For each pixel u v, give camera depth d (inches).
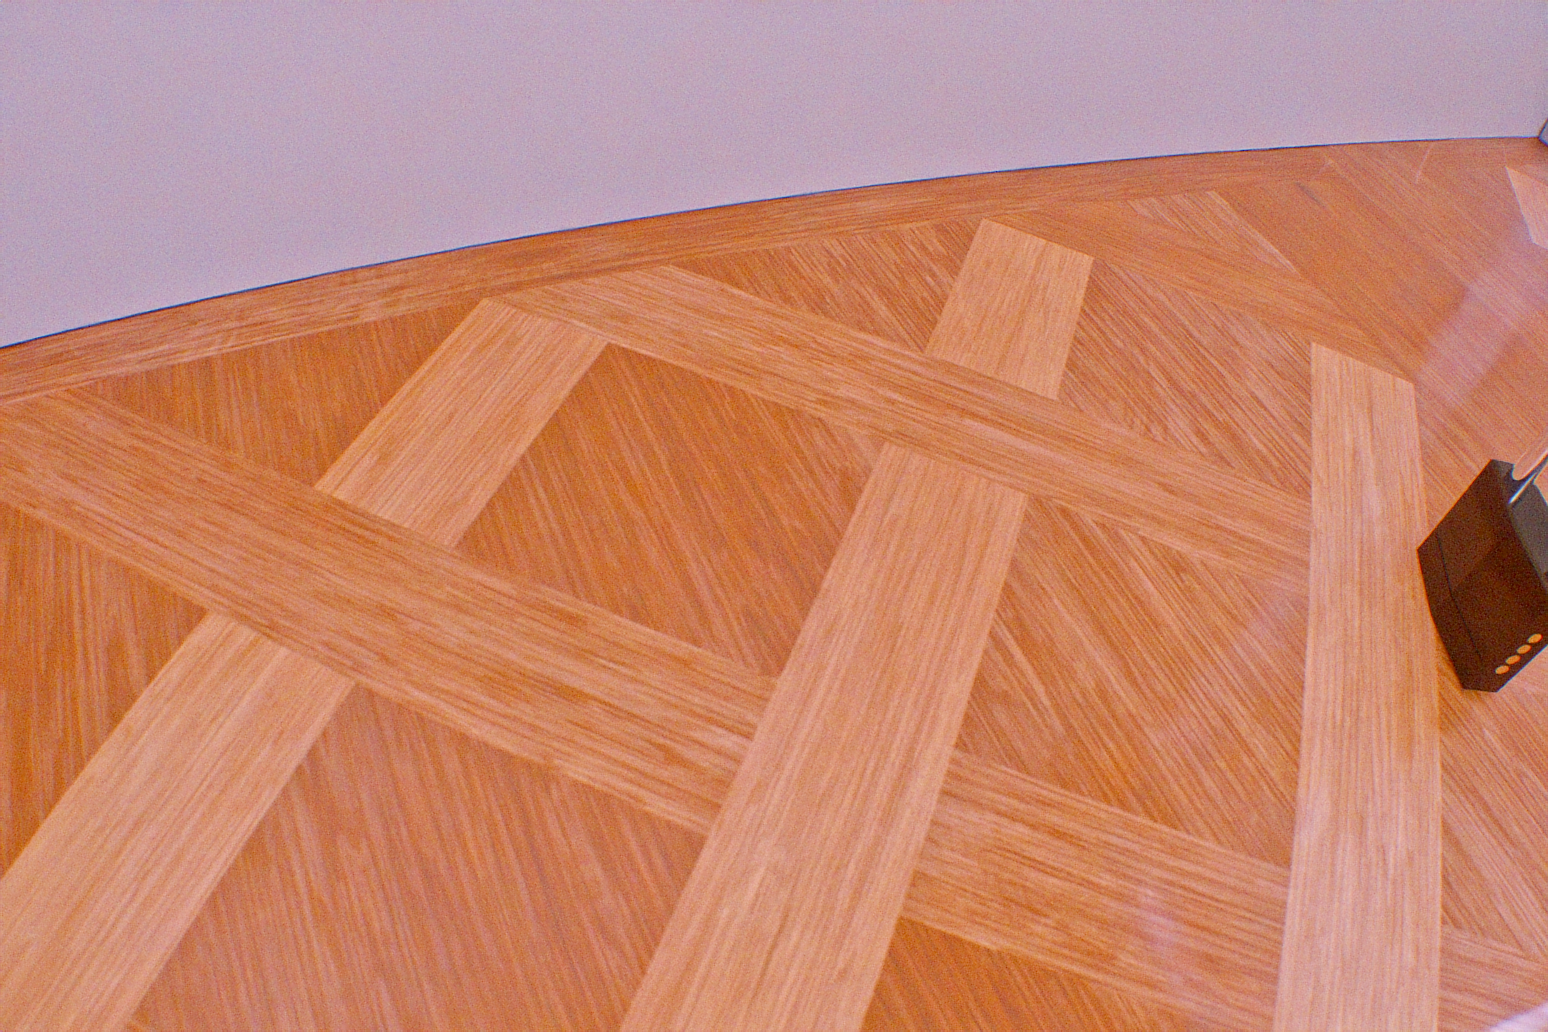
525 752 7.11
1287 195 13.72
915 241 11.52
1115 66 12.15
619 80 9.73
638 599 8.05
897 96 11.24
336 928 6.14
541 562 8.13
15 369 8.61
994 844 7.16
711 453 9.09
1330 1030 6.51
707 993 6.26
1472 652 8.47
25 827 6.12
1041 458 9.63
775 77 10.43
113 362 8.82
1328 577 9.21
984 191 12.42
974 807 7.32
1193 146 13.83
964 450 9.55
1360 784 7.83
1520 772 8.08
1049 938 6.76
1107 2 11.34
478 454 8.73
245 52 7.93
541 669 7.54
